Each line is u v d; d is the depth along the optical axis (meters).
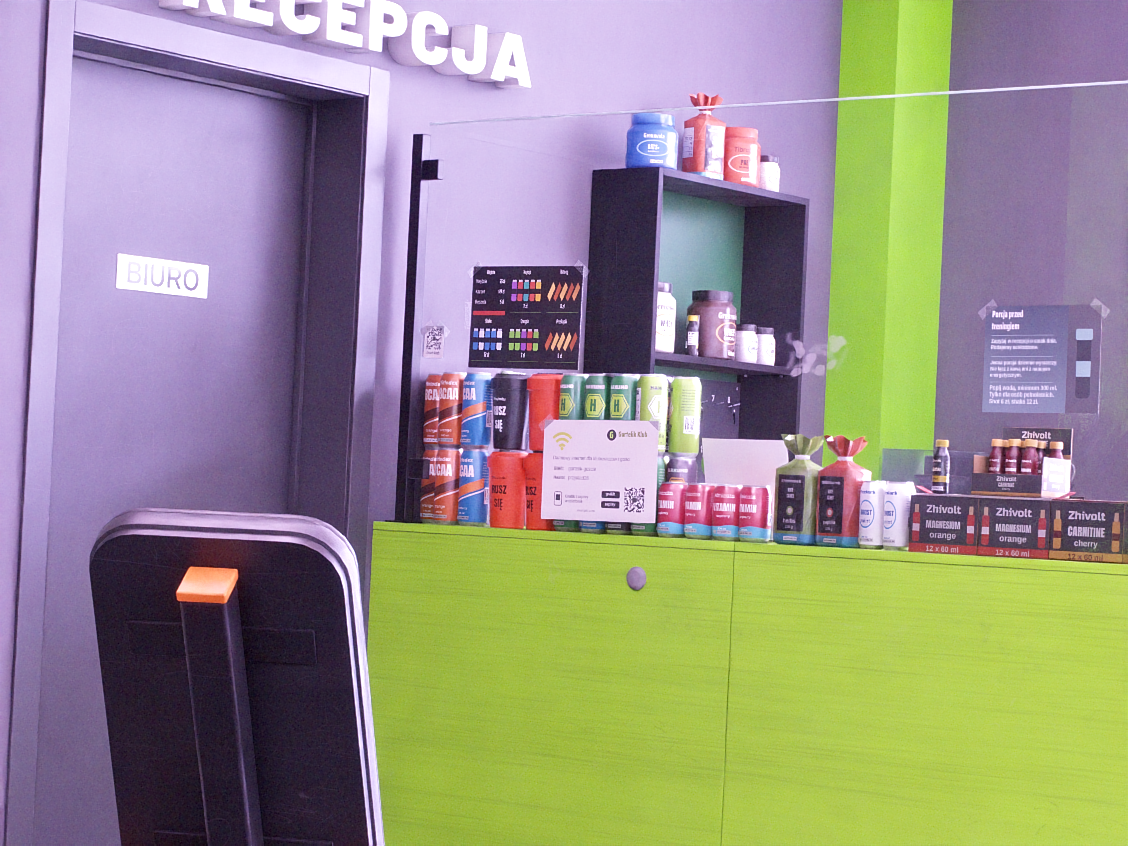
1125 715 4.843
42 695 5.417
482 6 6.219
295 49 5.712
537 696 5.655
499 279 5.822
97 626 2.830
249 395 5.867
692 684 5.417
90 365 5.499
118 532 2.779
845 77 7.441
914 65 7.420
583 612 5.592
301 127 5.977
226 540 2.755
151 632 2.817
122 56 5.482
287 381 5.961
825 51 7.392
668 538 5.471
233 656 2.766
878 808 5.143
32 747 5.178
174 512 2.794
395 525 5.916
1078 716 4.899
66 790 5.474
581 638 5.592
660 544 5.481
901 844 5.109
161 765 2.905
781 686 5.289
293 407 5.972
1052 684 4.933
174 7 5.405
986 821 5.002
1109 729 4.860
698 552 5.423
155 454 5.649
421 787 5.835
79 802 5.503
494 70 6.147
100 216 5.511
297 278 5.978
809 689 5.249
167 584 2.791
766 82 7.164
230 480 5.826
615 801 5.519
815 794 5.230
